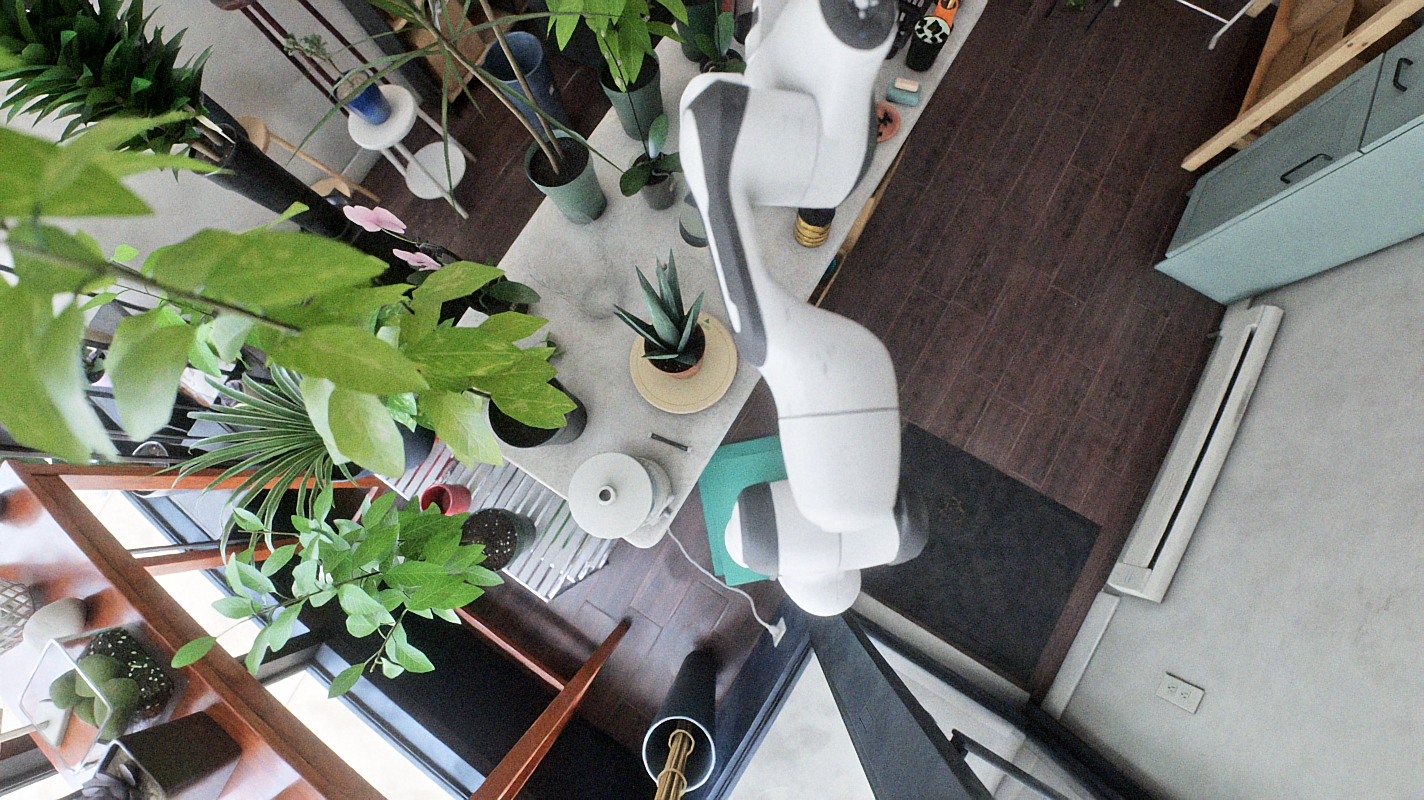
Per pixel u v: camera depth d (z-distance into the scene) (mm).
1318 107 1215
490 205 1959
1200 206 1556
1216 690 1029
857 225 1592
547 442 838
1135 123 1782
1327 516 998
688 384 965
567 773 1313
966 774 462
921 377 1688
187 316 1929
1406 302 1042
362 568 686
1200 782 951
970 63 1886
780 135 345
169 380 269
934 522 1594
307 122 1733
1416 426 906
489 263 854
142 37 772
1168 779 1015
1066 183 1764
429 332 462
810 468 357
